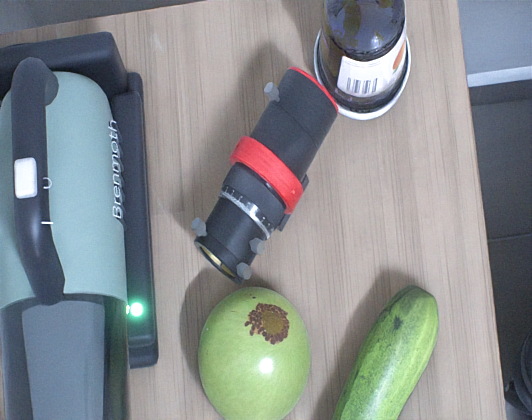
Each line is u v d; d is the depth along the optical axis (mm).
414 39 974
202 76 978
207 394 875
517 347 1718
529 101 1793
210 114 971
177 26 988
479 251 934
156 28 989
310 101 884
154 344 922
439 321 925
